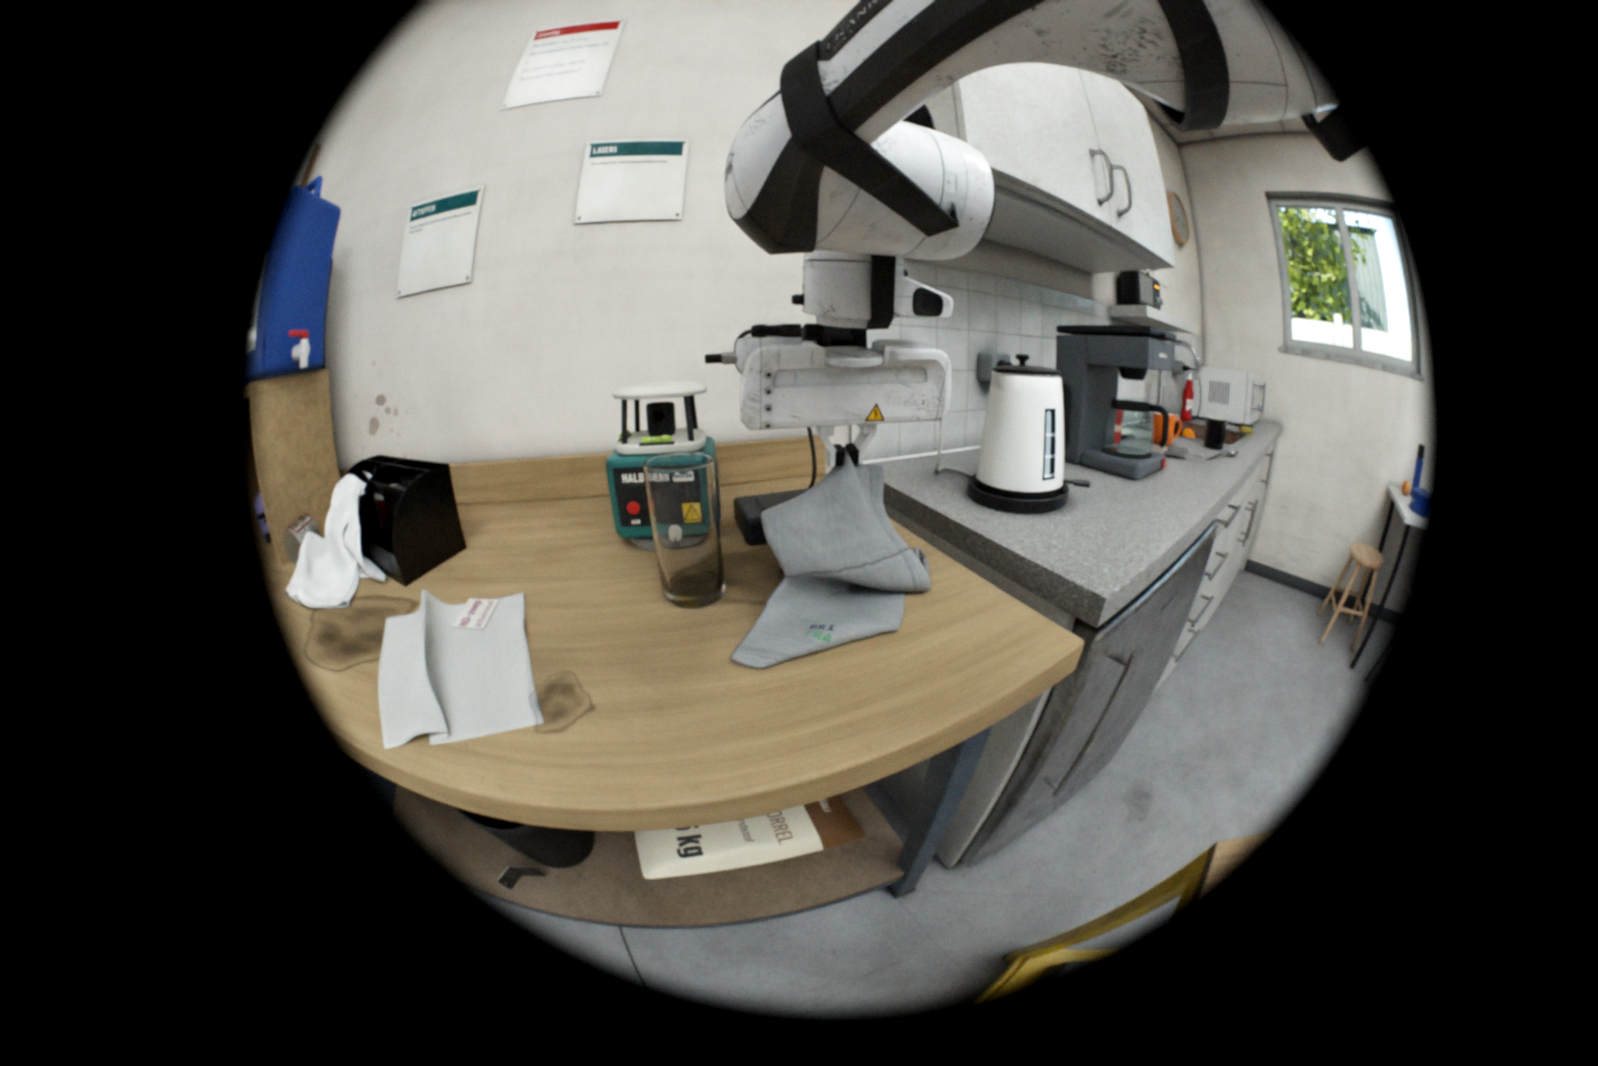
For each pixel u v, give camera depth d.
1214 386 1.435
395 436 0.469
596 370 0.657
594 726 0.198
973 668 0.285
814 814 0.534
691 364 0.731
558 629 0.297
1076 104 0.632
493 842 0.236
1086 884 0.335
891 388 0.377
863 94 0.120
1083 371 0.811
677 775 0.174
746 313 0.758
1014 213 0.748
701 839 0.434
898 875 0.423
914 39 0.093
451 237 0.470
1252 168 1.133
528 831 0.251
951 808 0.371
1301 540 1.131
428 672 0.168
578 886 0.248
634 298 0.667
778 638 0.314
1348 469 0.841
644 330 0.684
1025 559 0.450
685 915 0.273
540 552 0.438
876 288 0.309
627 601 0.367
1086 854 0.439
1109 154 0.695
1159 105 0.106
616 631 0.315
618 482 0.452
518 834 0.233
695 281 0.708
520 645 0.256
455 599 0.286
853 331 0.422
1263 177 1.082
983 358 0.973
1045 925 0.248
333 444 0.330
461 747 0.122
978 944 0.250
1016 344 1.048
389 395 0.453
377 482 0.294
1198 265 1.731
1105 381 0.847
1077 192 0.646
